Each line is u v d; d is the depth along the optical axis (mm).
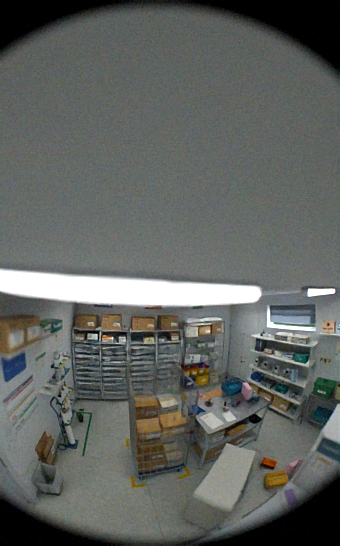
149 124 54
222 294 641
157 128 57
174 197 119
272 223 138
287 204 100
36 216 133
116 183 101
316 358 1526
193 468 940
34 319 1121
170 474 867
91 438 1437
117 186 105
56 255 292
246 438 1239
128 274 520
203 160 77
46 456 638
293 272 396
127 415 2246
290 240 171
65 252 273
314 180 61
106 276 525
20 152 53
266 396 2079
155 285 566
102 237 206
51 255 291
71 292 492
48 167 73
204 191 108
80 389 2741
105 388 2975
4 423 453
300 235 150
